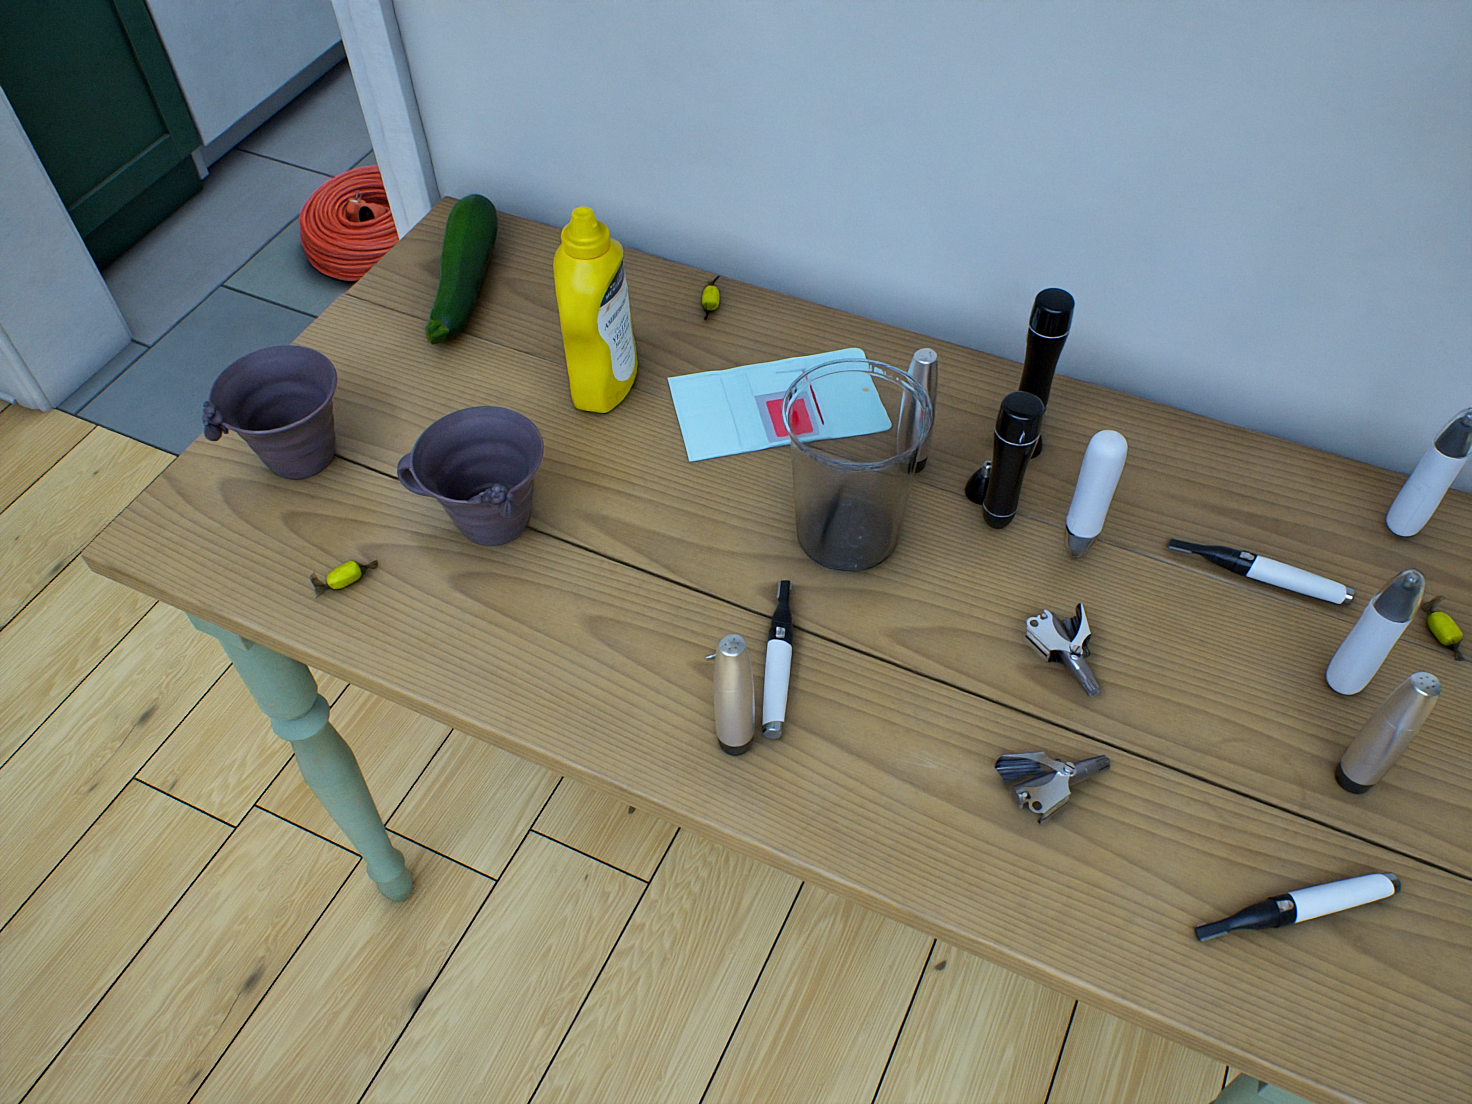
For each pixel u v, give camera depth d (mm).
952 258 1144
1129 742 916
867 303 1229
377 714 1855
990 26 966
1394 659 957
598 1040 1552
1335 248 975
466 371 1180
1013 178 1055
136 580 1034
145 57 2388
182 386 2308
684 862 1698
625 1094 1511
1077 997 820
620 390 1134
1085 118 987
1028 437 946
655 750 920
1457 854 857
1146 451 1098
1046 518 1052
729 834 879
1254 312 1047
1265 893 842
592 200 1292
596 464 1101
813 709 939
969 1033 1548
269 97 2834
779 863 875
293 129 2834
